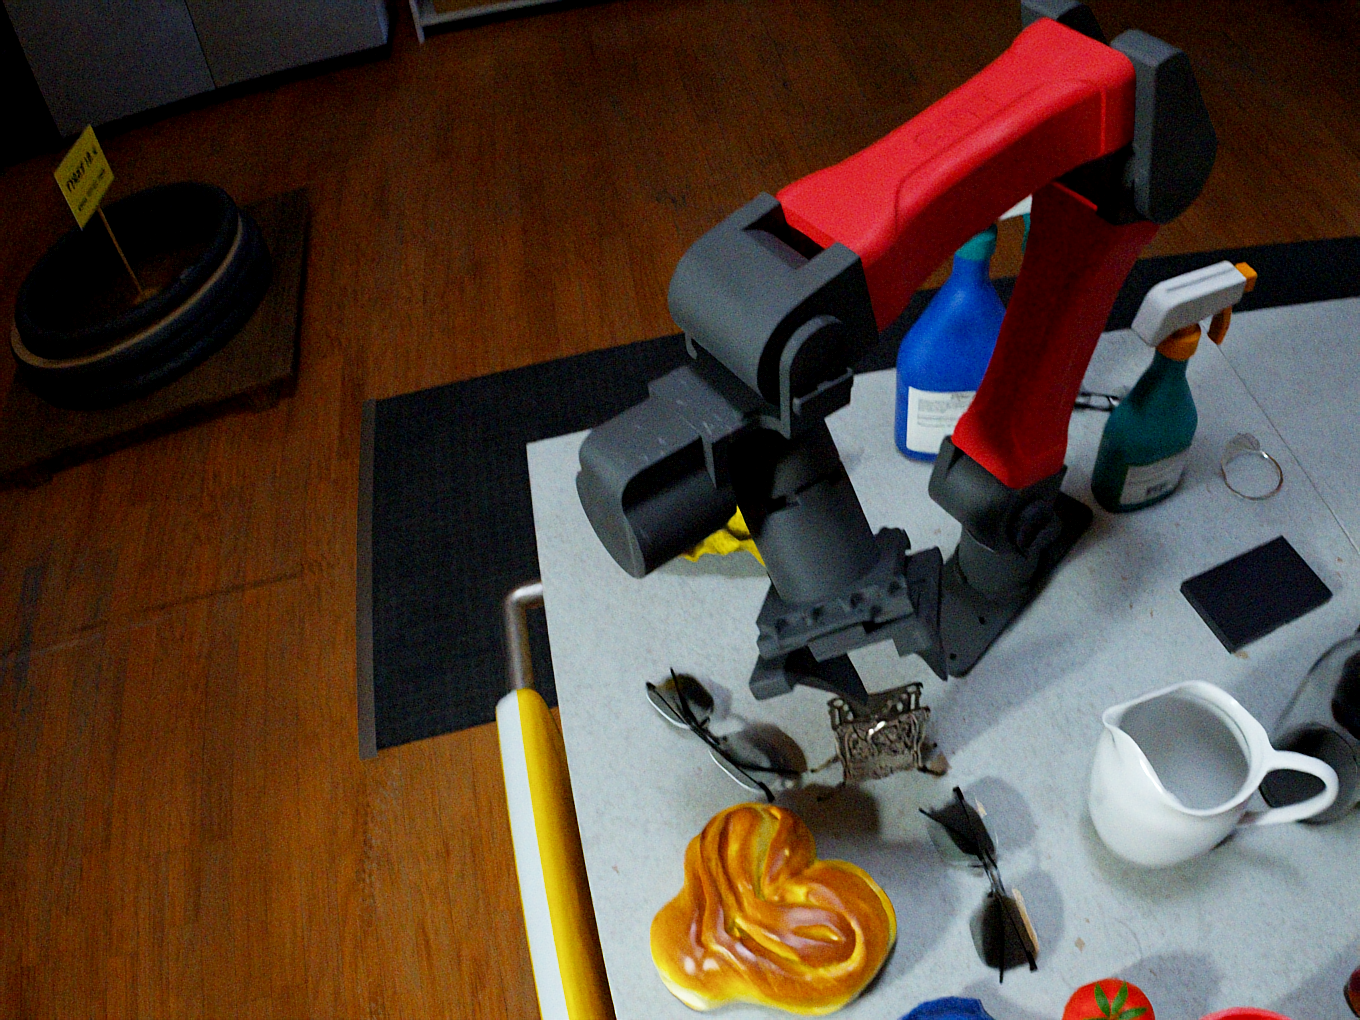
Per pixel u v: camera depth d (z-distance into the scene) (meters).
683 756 0.729
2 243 2.378
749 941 0.616
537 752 0.798
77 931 1.362
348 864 1.507
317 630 1.745
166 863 1.457
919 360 0.816
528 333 2.231
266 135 2.703
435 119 2.759
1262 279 2.558
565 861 0.762
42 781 1.497
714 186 2.604
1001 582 0.802
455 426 2.050
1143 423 0.815
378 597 1.795
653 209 2.529
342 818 1.549
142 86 2.593
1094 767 0.649
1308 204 2.804
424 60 2.982
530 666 0.856
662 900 0.668
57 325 2.026
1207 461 0.940
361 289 2.292
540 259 2.387
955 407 0.851
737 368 0.434
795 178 2.647
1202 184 0.575
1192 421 0.839
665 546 0.458
